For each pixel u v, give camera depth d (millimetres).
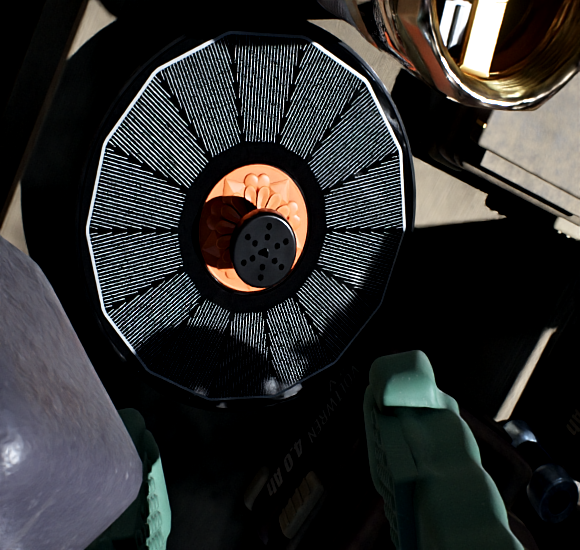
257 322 388
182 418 437
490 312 464
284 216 354
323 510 413
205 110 346
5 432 52
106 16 358
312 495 411
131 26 362
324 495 412
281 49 346
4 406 53
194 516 461
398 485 172
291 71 350
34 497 56
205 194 362
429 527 163
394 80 402
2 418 53
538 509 453
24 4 1149
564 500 460
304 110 357
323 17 382
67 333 73
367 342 431
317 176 370
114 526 176
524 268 460
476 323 465
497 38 286
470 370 475
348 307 398
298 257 382
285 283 384
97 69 364
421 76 263
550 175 389
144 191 352
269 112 354
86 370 72
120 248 358
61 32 983
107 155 342
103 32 360
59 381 63
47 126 367
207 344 385
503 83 264
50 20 975
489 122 371
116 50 364
